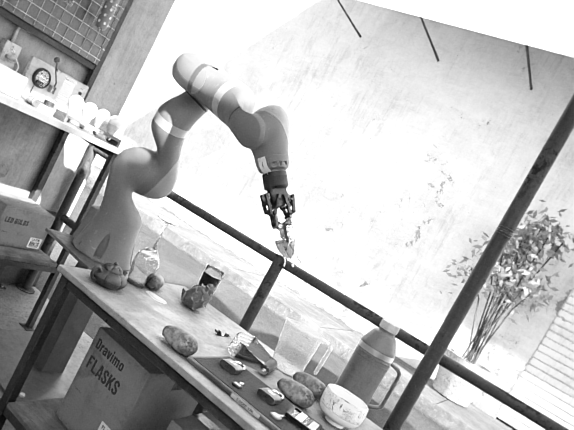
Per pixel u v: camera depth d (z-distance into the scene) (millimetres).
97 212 2109
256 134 1631
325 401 1451
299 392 1452
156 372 1528
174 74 1880
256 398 1319
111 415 1546
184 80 1850
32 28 2293
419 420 4453
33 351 1593
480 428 4654
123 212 2061
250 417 1230
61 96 2477
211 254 6210
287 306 5533
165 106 1971
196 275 5416
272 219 1655
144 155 2051
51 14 2315
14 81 1961
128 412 1515
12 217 2263
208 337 1634
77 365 2340
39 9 2268
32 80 2337
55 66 2488
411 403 1726
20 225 2312
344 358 5149
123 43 2703
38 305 2447
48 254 2947
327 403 1444
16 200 2361
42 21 2300
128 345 1610
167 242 6344
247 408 1257
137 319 1467
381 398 4506
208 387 1272
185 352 1369
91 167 2900
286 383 1473
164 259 5368
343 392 1530
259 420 1240
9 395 1605
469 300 1690
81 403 1617
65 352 2176
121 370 1558
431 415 4690
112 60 2700
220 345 1619
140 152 2053
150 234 6278
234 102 1719
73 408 1630
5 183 2565
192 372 1309
